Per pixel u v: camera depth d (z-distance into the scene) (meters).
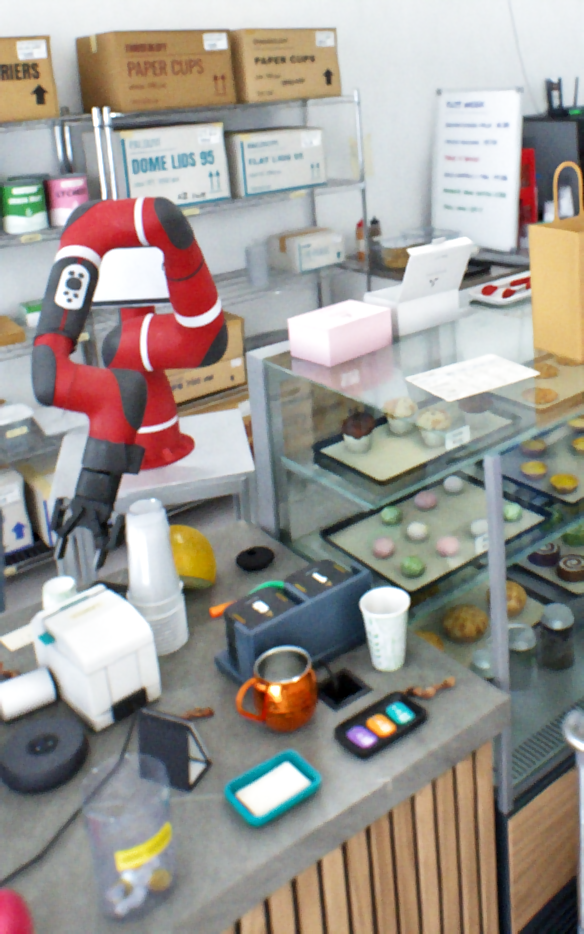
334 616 1.451
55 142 3.634
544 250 1.739
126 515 1.492
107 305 2.182
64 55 3.627
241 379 3.826
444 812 1.333
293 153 3.892
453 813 1.347
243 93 3.723
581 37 5.783
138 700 1.340
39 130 3.588
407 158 4.888
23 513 3.295
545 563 2.093
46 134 3.607
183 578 1.596
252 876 1.054
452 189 4.764
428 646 1.482
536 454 2.188
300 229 4.311
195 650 1.503
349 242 4.672
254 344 4.164
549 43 5.582
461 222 4.723
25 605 3.212
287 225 4.407
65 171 3.631
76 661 1.299
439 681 1.393
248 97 3.699
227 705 1.361
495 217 4.544
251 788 1.172
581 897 1.336
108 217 1.815
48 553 3.280
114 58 3.325
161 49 3.427
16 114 3.122
